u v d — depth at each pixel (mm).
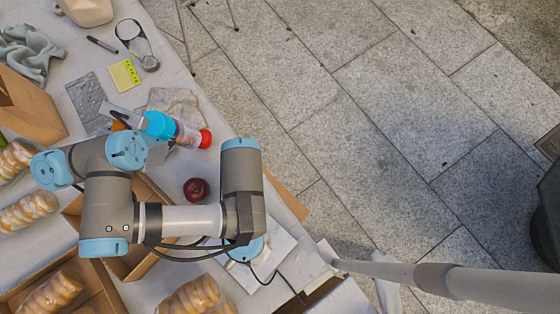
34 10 1190
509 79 1946
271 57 2007
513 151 1805
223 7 2128
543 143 1822
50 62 1120
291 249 905
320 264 909
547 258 1583
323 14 2106
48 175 460
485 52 2006
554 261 1380
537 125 1852
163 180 987
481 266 1620
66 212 869
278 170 1782
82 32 1158
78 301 877
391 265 509
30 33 1063
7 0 1205
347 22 2085
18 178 993
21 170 981
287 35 2056
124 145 444
